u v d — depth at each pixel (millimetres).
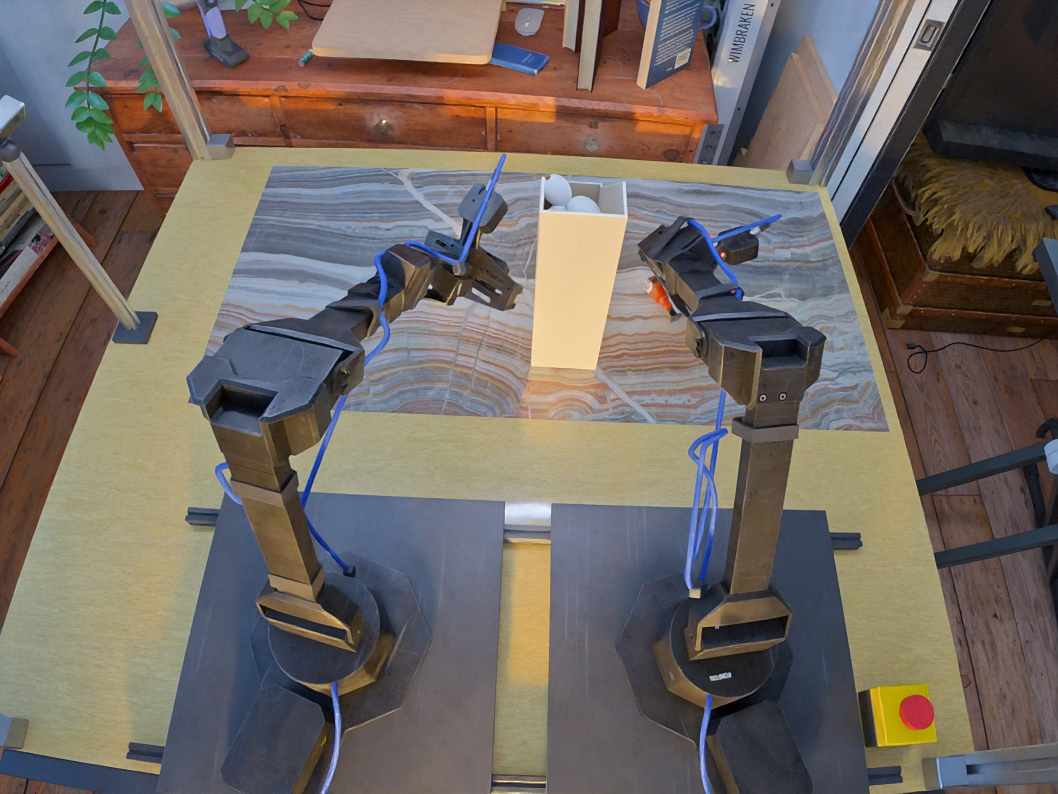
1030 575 1557
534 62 1304
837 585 810
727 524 850
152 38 1009
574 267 803
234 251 1104
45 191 759
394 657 740
